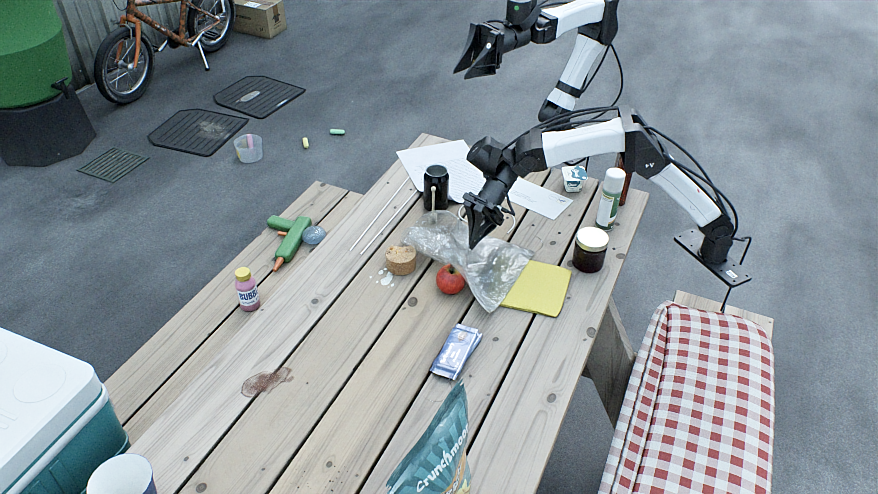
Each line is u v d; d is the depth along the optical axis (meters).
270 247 2.103
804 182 3.166
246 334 1.422
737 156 3.325
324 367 1.360
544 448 1.228
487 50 1.531
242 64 3.988
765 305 2.549
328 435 1.241
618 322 1.735
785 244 2.822
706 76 3.971
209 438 1.232
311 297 1.508
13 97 2.924
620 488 1.489
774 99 3.772
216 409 1.279
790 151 3.368
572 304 1.505
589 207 1.777
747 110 3.673
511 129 3.482
